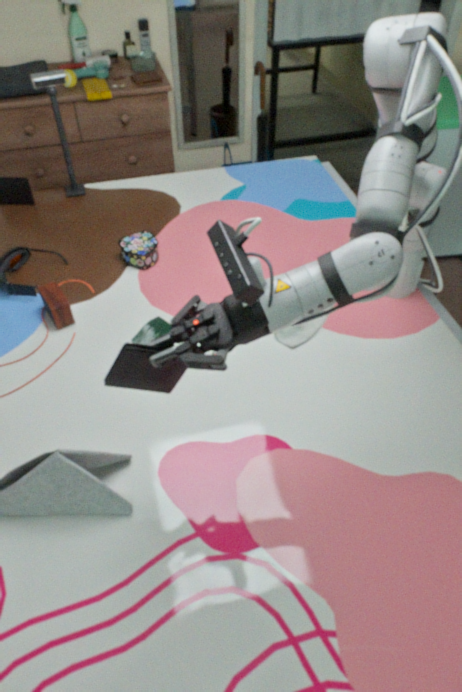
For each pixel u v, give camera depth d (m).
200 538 0.891
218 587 0.835
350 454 1.003
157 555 0.872
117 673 0.754
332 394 1.105
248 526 0.905
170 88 2.164
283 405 1.086
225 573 0.850
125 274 1.396
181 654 0.770
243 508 0.928
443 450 1.007
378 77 0.764
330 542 0.884
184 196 1.671
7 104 2.052
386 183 0.715
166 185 1.721
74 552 0.876
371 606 0.813
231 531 0.899
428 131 0.901
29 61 2.242
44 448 1.019
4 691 0.740
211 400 1.097
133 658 0.767
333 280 0.703
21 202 1.635
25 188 1.600
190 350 0.749
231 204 1.635
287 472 0.977
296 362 1.170
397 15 2.910
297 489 0.953
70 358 1.185
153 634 0.789
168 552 0.875
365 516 0.916
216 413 1.074
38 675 0.753
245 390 1.115
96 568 0.858
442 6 2.739
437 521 0.908
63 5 2.175
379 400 1.093
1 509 0.906
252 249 1.468
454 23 2.713
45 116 2.130
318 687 0.739
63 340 1.225
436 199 0.716
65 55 2.382
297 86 4.532
